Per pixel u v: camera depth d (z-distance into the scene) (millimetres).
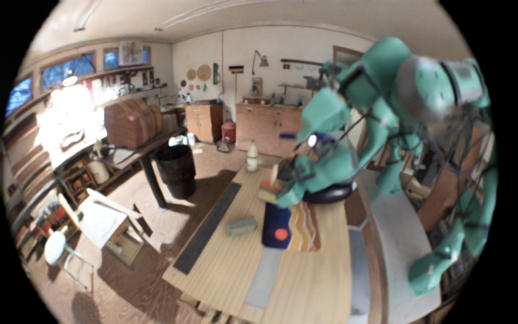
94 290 470
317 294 281
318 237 451
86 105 1330
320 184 420
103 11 468
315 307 248
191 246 413
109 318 331
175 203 1602
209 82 2876
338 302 245
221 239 453
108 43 1223
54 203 617
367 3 618
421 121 107
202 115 2766
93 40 909
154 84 2618
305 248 419
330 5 994
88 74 1147
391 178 626
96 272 635
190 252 394
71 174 1007
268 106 2169
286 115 2138
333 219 516
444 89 54
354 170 352
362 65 176
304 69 2183
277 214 551
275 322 226
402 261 294
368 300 478
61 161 826
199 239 440
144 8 882
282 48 2110
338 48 1754
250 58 2380
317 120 223
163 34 2032
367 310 417
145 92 2468
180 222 1377
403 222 454
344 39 1632
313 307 249
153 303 635
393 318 122
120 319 384
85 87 1175
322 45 1846
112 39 1251
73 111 1115
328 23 1547
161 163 1350
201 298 277
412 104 107
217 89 2905
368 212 594
